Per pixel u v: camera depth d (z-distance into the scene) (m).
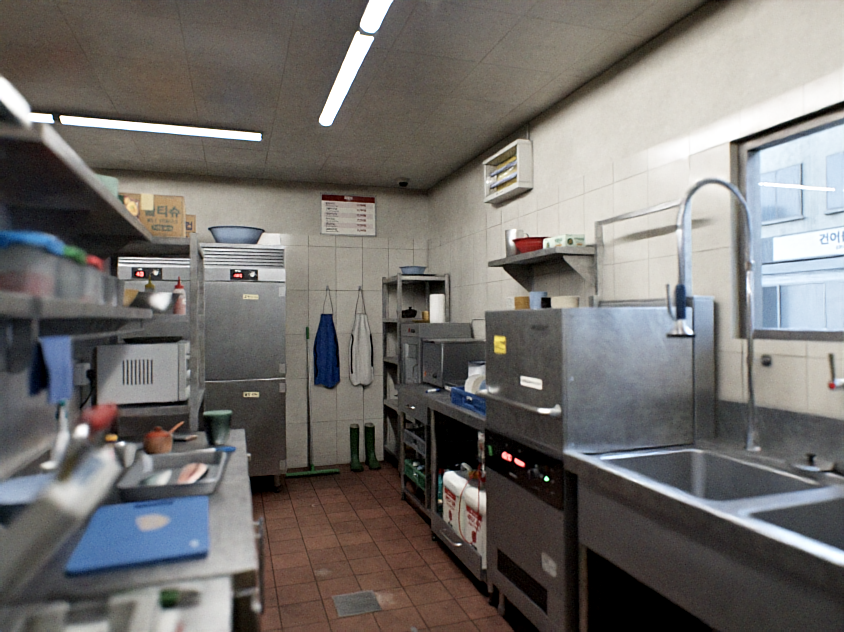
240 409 4.247
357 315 5.288
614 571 2.056
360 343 5.295
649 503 1.582
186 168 4.696
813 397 1.860
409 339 4.574
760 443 2.030
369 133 3.840
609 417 2.060
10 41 2.544
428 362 4.159
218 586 1.042
